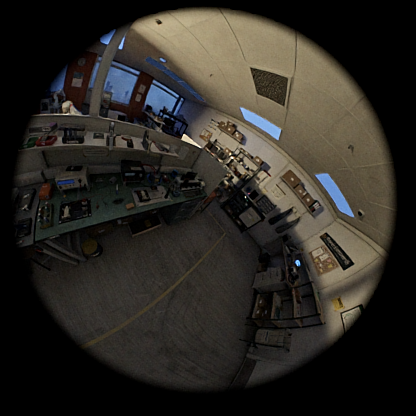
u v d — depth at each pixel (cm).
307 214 180.9
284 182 207.4
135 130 60.0
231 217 282.2
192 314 78.7
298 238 201.4
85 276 44.5
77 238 53.0
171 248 131.8
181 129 395.8
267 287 130.7
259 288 141.8
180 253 134.3
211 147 320.5
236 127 251.8
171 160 116.5
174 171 118.0
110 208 51.7
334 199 109.7
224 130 254.2
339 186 78.5
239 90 103.3
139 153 79.6
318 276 86.0
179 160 125.8
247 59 38.8
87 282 42.4
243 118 206.0
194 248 154.3
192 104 325.3
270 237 256.0
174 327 58.5
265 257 214.0
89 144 29.6
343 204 85.1
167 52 55.8
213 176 134.7
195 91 198.3
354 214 61.1
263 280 144.6
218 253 174.7
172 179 120.2
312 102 37.3
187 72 110.6
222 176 126.0
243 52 31.9
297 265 134.9
